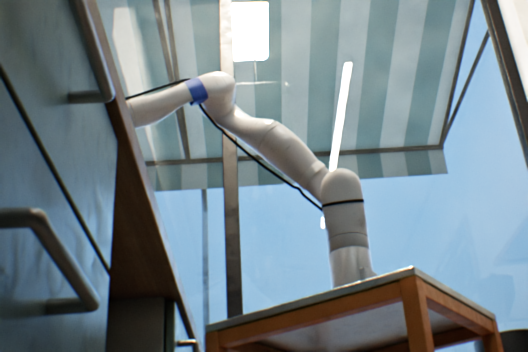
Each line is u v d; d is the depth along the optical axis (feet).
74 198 2.067
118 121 2.723
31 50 1.717
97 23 2.321
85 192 2.209
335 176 5.263
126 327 4.298
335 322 4.648
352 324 4.728
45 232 1.339
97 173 2.398
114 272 4.008
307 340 4.951
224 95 5.797
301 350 5.165
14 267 1.512
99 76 1.972
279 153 5.503
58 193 1.897
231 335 4.461
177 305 4.589
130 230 3.557
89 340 2.147
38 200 1.714
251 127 5.679
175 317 4.415
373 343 5.206
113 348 4.224
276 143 5.521
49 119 1.847
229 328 4.492
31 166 1.673
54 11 1.944
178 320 4.570
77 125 2.150
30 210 1.307
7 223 1.294
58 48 1.970
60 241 1.411
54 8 1.945
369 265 4.958
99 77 1.975
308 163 5.540
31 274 1.626
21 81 1.629
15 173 1.554
